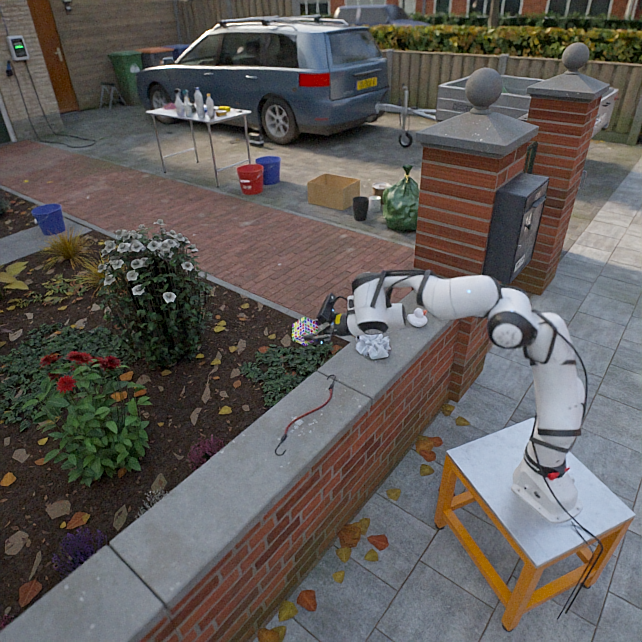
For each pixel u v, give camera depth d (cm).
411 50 773.9
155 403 253.8
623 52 604.9
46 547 187.1
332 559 180.2
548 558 133.0
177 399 255.8
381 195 470.3
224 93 697.0
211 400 254.4
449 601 165.9
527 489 149.1
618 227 417.5
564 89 261.2
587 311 311.1
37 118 776.3
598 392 249.0
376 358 181.8
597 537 139.9
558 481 142.7
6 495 207.9
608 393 248.1
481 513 193.9
